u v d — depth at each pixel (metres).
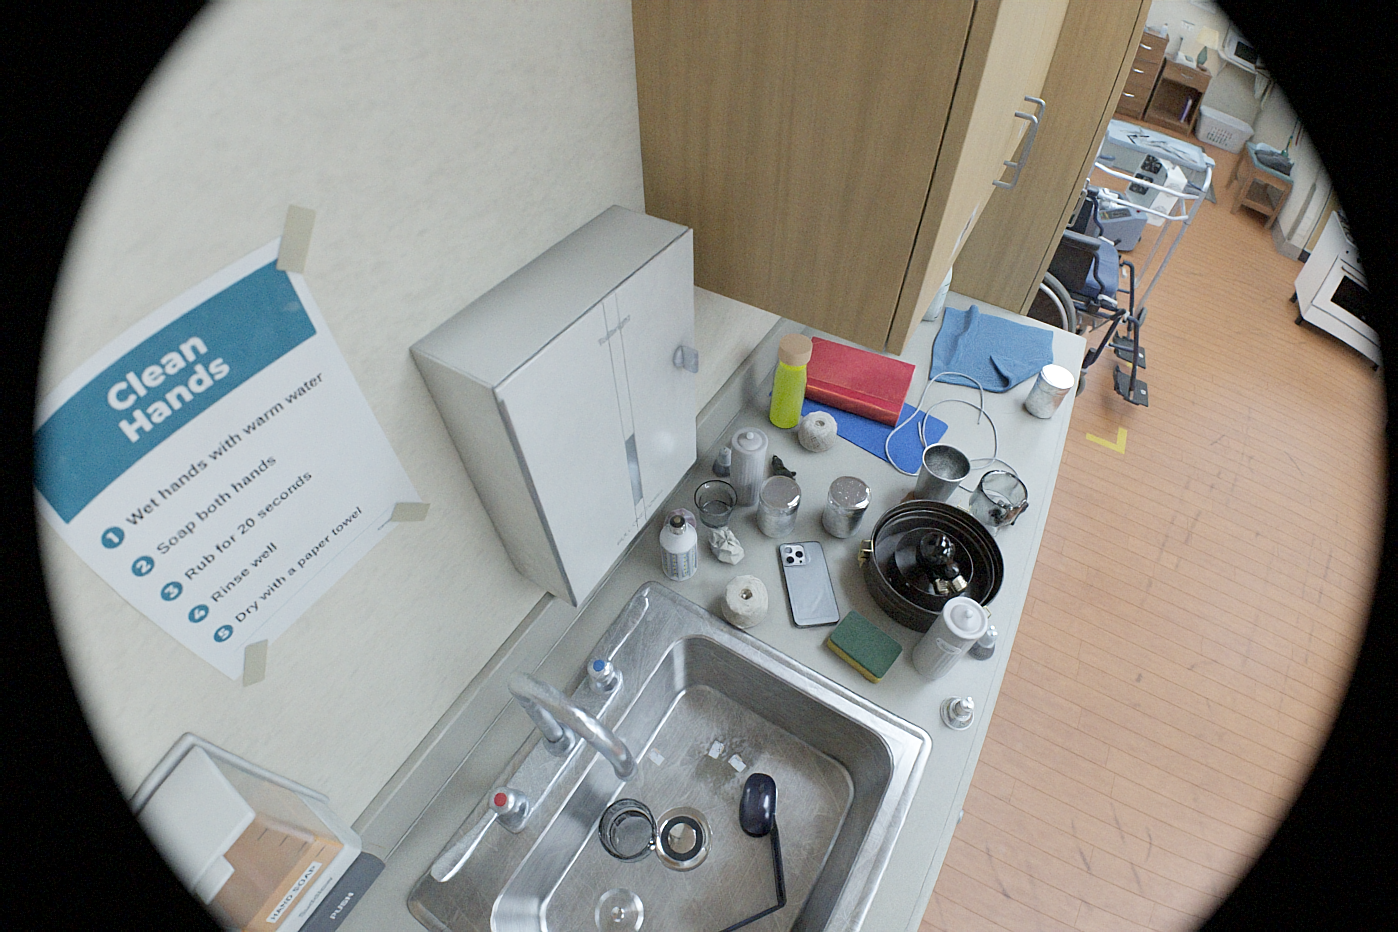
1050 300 2.202
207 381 0.335
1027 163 1.215
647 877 0.830
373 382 0.452
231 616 0.409
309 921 0.463
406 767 0.681
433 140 0.409
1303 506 2.166
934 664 0.830
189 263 0.300
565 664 0.873
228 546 0.388
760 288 0.667
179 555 0.356
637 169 0.635
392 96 0.366
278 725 0.488
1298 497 2.197
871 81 0.460
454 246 0.468
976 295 1.487
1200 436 2.419
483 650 0.756
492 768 0.775
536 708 0.650
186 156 0.273
